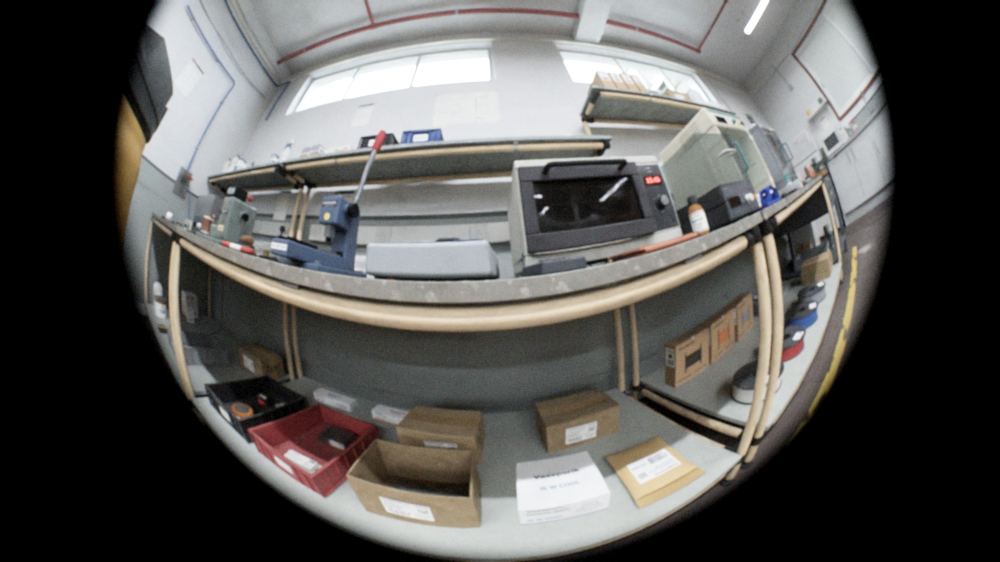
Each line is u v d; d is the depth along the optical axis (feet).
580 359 2.317
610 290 0.669
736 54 5.470
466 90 4.606
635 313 2.611
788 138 4.505
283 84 4.912
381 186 3.460
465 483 0.507
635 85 3.690
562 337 2.493
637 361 2.048
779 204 0.808
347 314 0.565
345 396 1.429
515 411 1.824
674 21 5.092
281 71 4.834
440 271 0.770
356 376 1.925
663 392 1.367
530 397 2.034
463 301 0.616
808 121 2.974
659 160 3.970
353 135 3.965
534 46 5.676
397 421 1.300
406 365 2.170
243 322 1.687
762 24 3.397
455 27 5.747
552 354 2.372
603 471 0.489
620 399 1.599
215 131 2.411
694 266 0.681
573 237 1.378
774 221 0.756
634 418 1.109
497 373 2.225
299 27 4.027
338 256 1.394
